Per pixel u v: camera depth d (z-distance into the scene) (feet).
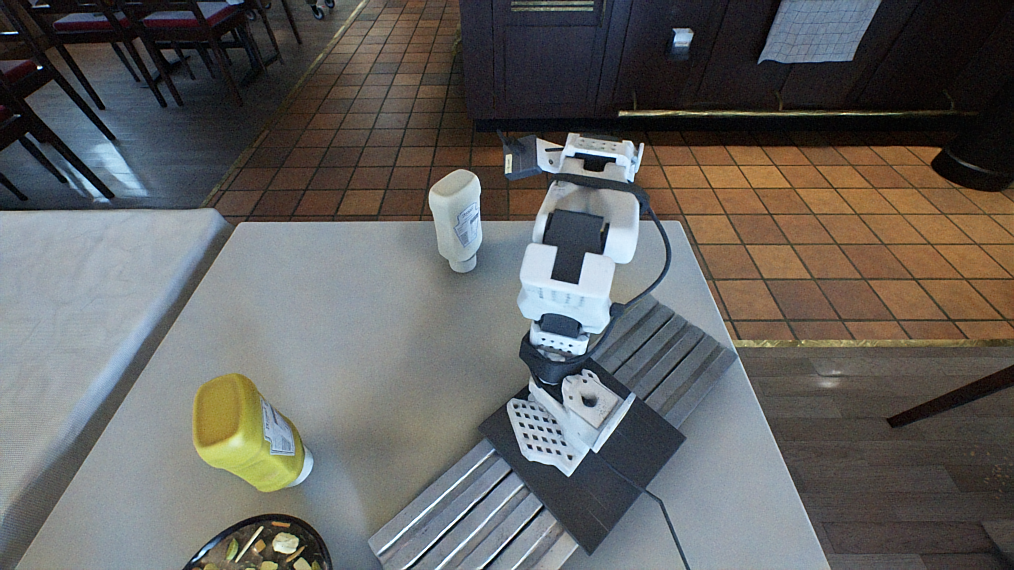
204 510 1.296
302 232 2.176
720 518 1.271
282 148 7.407
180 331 1.757
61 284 1.941
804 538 1.233
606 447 1.269
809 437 3.875
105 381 1.600
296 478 1.239
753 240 5.699
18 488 1.315
